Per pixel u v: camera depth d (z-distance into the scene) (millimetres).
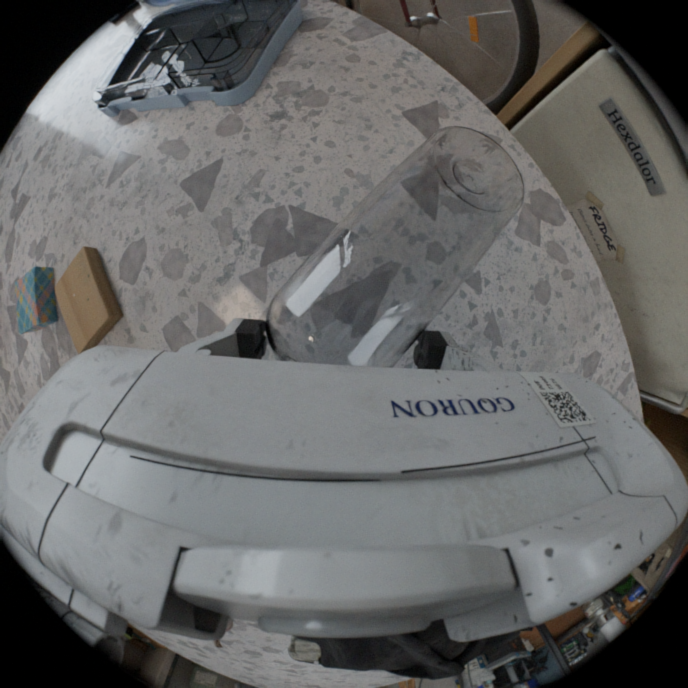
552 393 72
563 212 201
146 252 197
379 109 186
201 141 184
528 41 235
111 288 198
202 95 166
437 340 118
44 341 202
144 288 201
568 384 77
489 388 73
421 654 174
